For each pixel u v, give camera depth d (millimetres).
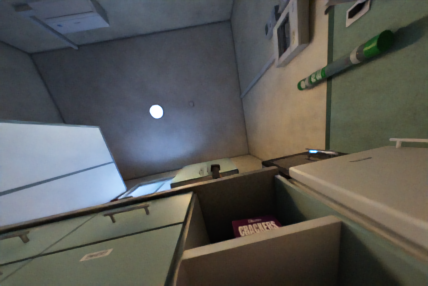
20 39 1635
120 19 1643
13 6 1301
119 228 314
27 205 873
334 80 662
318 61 726
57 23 1406
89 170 1346
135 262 210
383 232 201
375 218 206
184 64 2081
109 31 1772
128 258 221
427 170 257
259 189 480
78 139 1303
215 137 2427
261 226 325
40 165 980
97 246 267
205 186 456
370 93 533
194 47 2035
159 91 2144
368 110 551
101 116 2155
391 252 165
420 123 424
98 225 348
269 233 233
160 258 208
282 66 1006
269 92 1318
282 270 246
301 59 838
